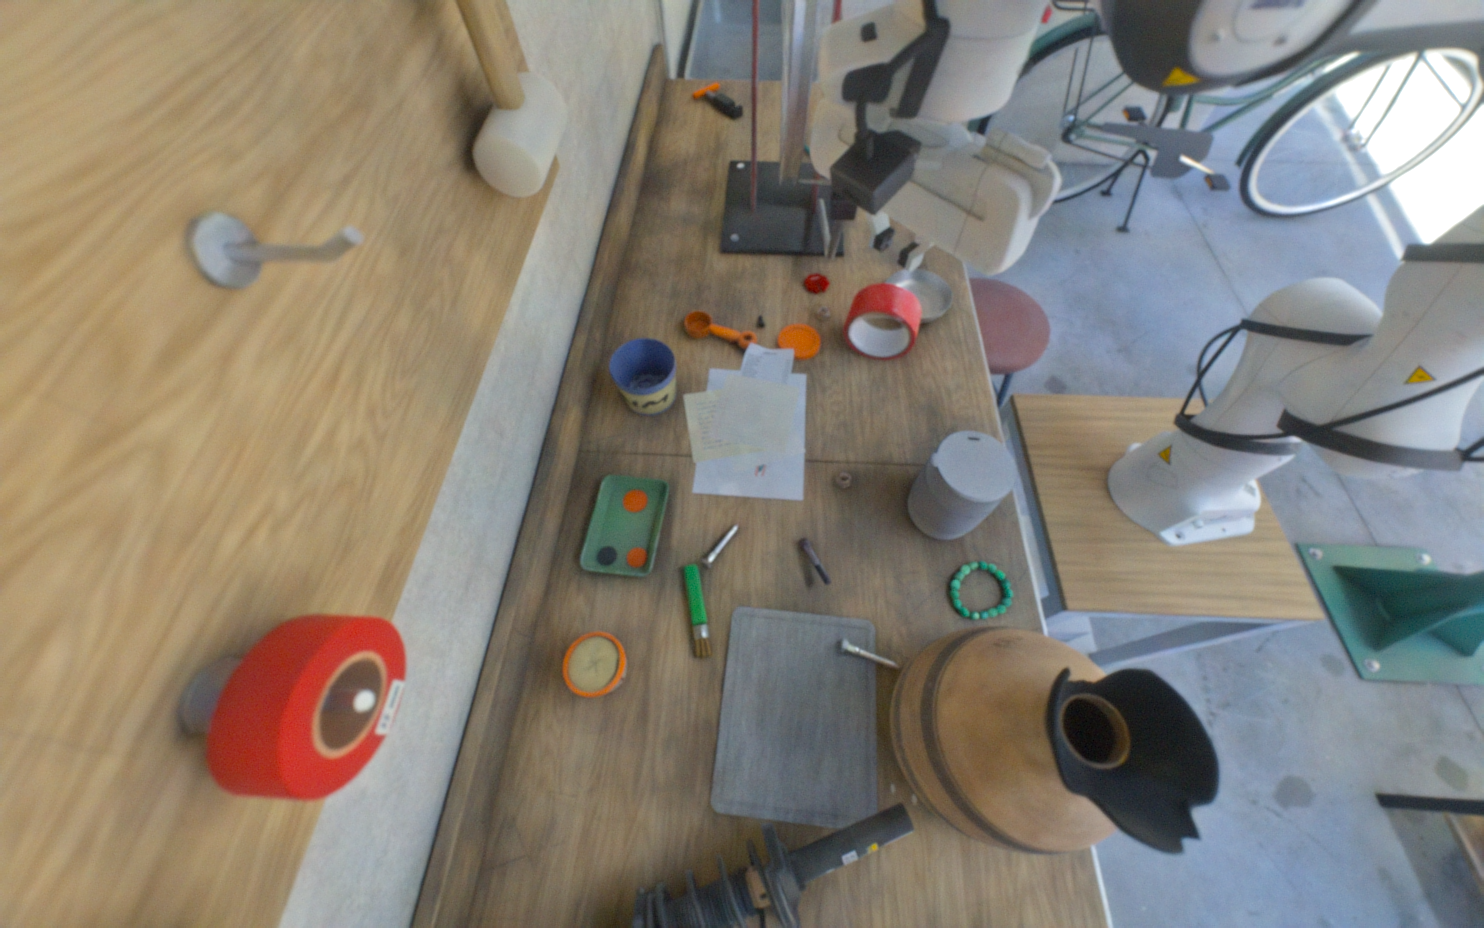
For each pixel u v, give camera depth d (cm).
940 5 30.3
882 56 32.7
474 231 46.2
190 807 24.6
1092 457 94.3
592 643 57.5
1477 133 270.1
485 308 48.6
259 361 27.0
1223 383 191.7
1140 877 121.9
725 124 114.8
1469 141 266.6
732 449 74.3
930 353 83.3
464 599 50.8
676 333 85.3
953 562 66.6
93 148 20.1
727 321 86.6
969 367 82.0
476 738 50.8
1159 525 85.7
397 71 36.0
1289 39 23.1
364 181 33.5
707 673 60.2
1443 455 53.3
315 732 24.3
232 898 26.8
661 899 46.0
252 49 26.0
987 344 132.8
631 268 92.7
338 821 36.2
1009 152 35.9
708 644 60.6
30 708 19.0
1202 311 209.1
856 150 36.4
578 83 74.6
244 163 25.8
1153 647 110.4
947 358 82.8
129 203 21.3
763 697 58.7
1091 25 179.7
